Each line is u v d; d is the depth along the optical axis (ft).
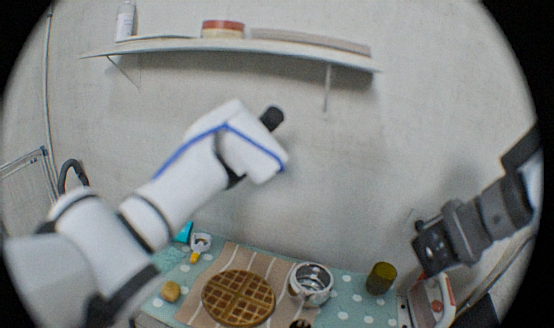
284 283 2.111
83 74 2.544
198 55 2.053
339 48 1.226
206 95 2.191
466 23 1.225
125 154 2.799
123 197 3.136
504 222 0.671
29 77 2.478
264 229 2.593
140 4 1.957
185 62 2.113
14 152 2.561
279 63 1.901
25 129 2.731
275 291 2.020
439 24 1.341
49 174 3.547
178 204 0.877
